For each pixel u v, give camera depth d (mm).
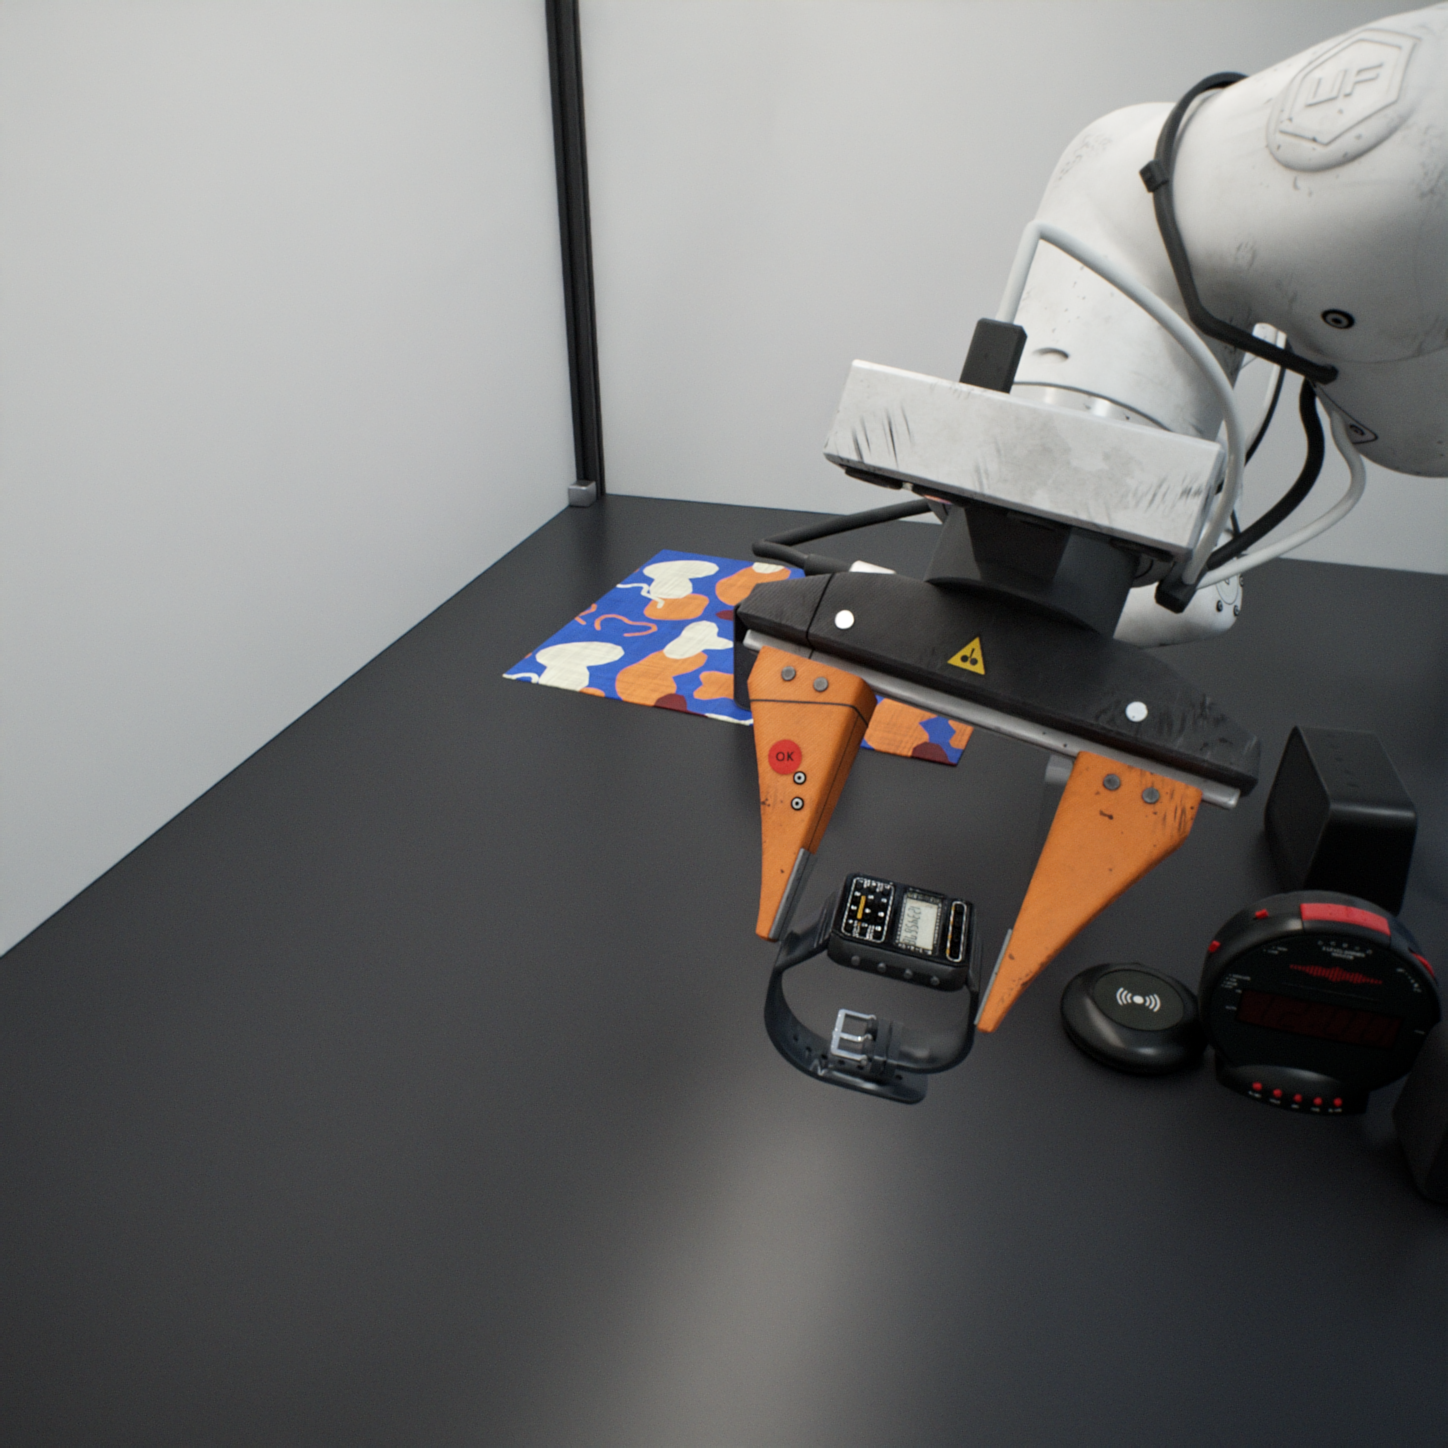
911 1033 356
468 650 1155
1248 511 1337
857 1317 531
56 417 740
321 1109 643
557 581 1308
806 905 798
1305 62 286
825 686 341
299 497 995
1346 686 1067
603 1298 541
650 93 1316
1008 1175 599
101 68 729
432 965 748
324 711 1048
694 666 1114
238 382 901
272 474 956
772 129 1296
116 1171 605
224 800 921
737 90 1287
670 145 1337
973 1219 576
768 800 342
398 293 1092
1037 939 312
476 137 1183
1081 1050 675
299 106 918
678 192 1360
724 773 948
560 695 1069
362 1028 698
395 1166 609
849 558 1358
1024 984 312
